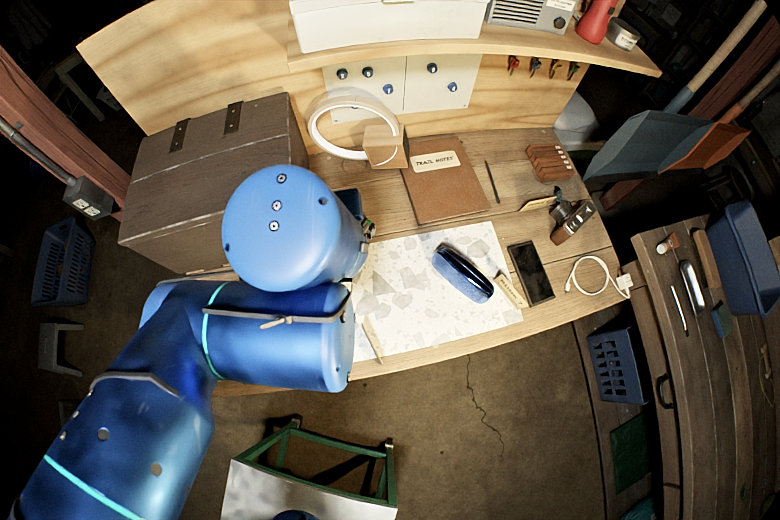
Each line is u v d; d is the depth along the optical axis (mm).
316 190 201
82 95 1635
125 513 85
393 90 614
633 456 916
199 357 211
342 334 228
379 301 630
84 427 103
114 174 540
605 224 1487
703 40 1233
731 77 473
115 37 295
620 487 862
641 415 979
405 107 672
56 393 1128
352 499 568
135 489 99
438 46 340
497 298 631
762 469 311
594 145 1178
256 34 410
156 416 138
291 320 207
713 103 599
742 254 465
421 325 612
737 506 290
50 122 320
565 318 612
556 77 617
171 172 459
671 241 594
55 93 1692
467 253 668
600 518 947
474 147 779
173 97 468
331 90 579
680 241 619
